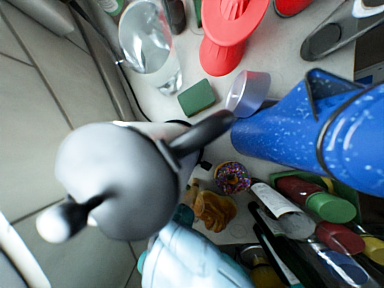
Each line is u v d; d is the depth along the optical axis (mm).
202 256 85
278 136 123
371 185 77
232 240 329
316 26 198
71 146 66
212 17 150
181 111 263
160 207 67
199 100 222
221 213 262
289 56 211
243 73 172
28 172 105
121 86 262
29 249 97
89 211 62
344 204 173
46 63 143
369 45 802
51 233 52
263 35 209
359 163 74
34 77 128
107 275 143
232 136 248
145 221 70
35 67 132
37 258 100
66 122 142
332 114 80
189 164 107
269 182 272
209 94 217
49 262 105
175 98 258
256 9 143
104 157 62
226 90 238
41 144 117
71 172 69
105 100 213
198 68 237
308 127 95
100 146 62
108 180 64
